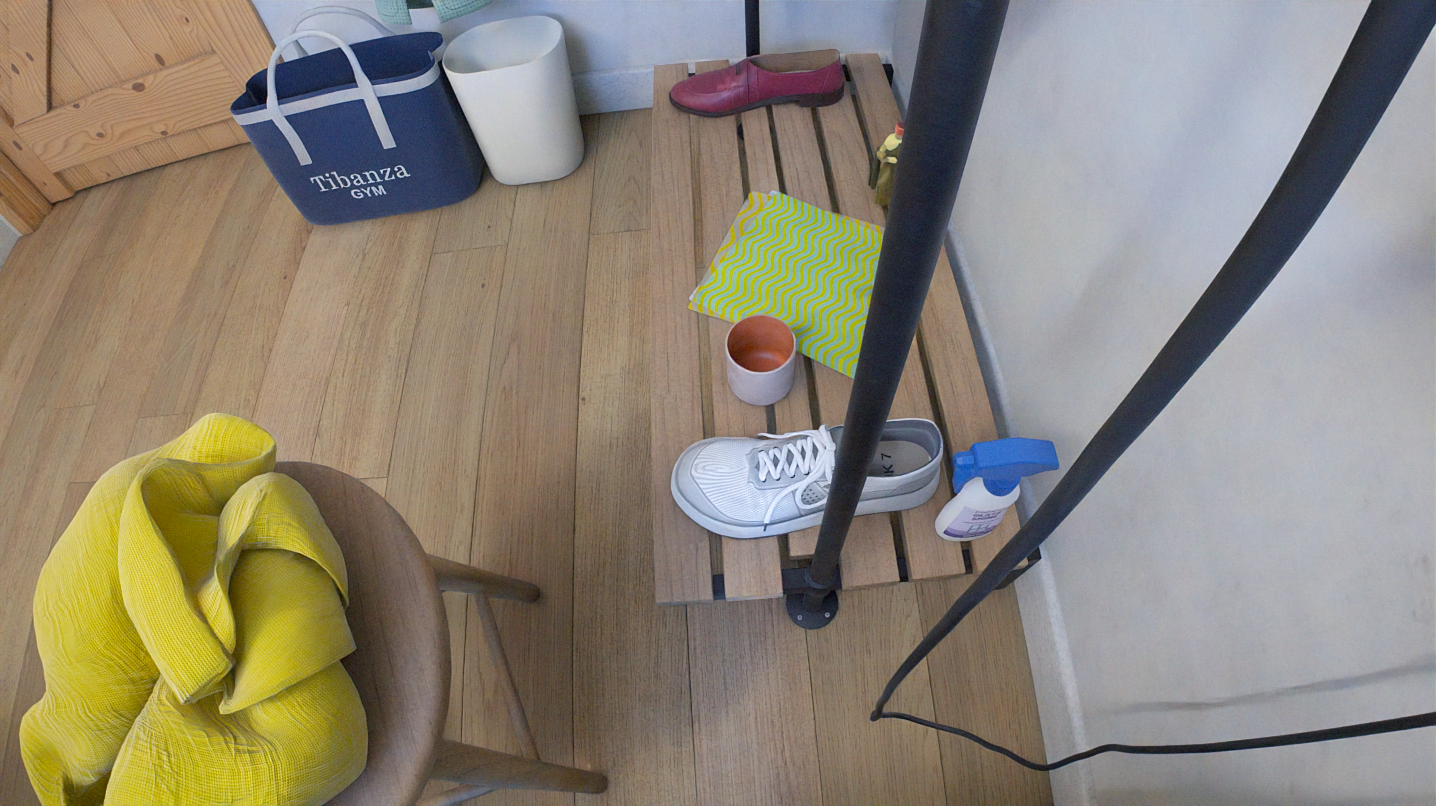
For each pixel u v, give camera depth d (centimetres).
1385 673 28.9
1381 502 30.1
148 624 29.8
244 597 33.3
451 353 106.9
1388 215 28.2
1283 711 37.5
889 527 74.6
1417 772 25.5
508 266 115.4
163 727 28.3
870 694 80.5
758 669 82.5
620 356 105.6
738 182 101.0
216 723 30.2
